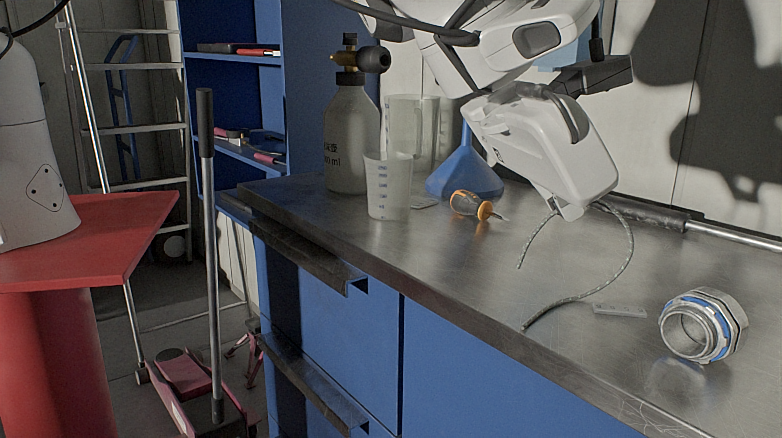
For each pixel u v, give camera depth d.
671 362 0.435
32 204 0.632
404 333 0.651
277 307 0.967
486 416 0.557
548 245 0.684
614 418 0.430
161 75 2.774
